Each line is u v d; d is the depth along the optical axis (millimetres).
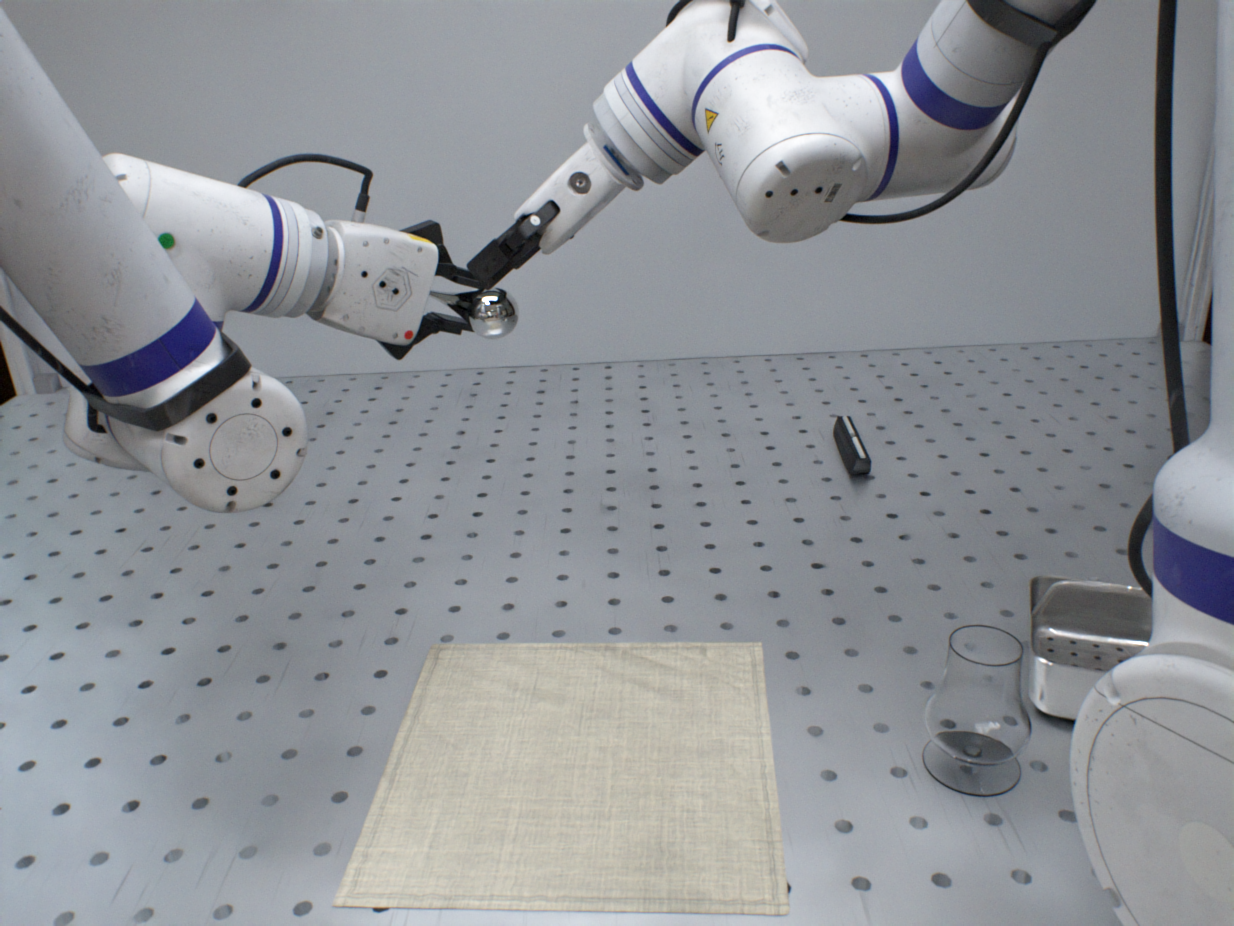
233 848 693
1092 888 631
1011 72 709
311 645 917
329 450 1339
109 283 609
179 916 641
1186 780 387
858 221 800
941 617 914
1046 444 1256
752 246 1555
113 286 611
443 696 838
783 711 802
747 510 1126
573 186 892
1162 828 403
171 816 724
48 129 569
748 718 795
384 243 884
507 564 1038
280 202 823
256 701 844
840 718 791
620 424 1379
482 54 1438
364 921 632
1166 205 435
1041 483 1156
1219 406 383
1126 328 1617
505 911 634
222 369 645
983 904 623
